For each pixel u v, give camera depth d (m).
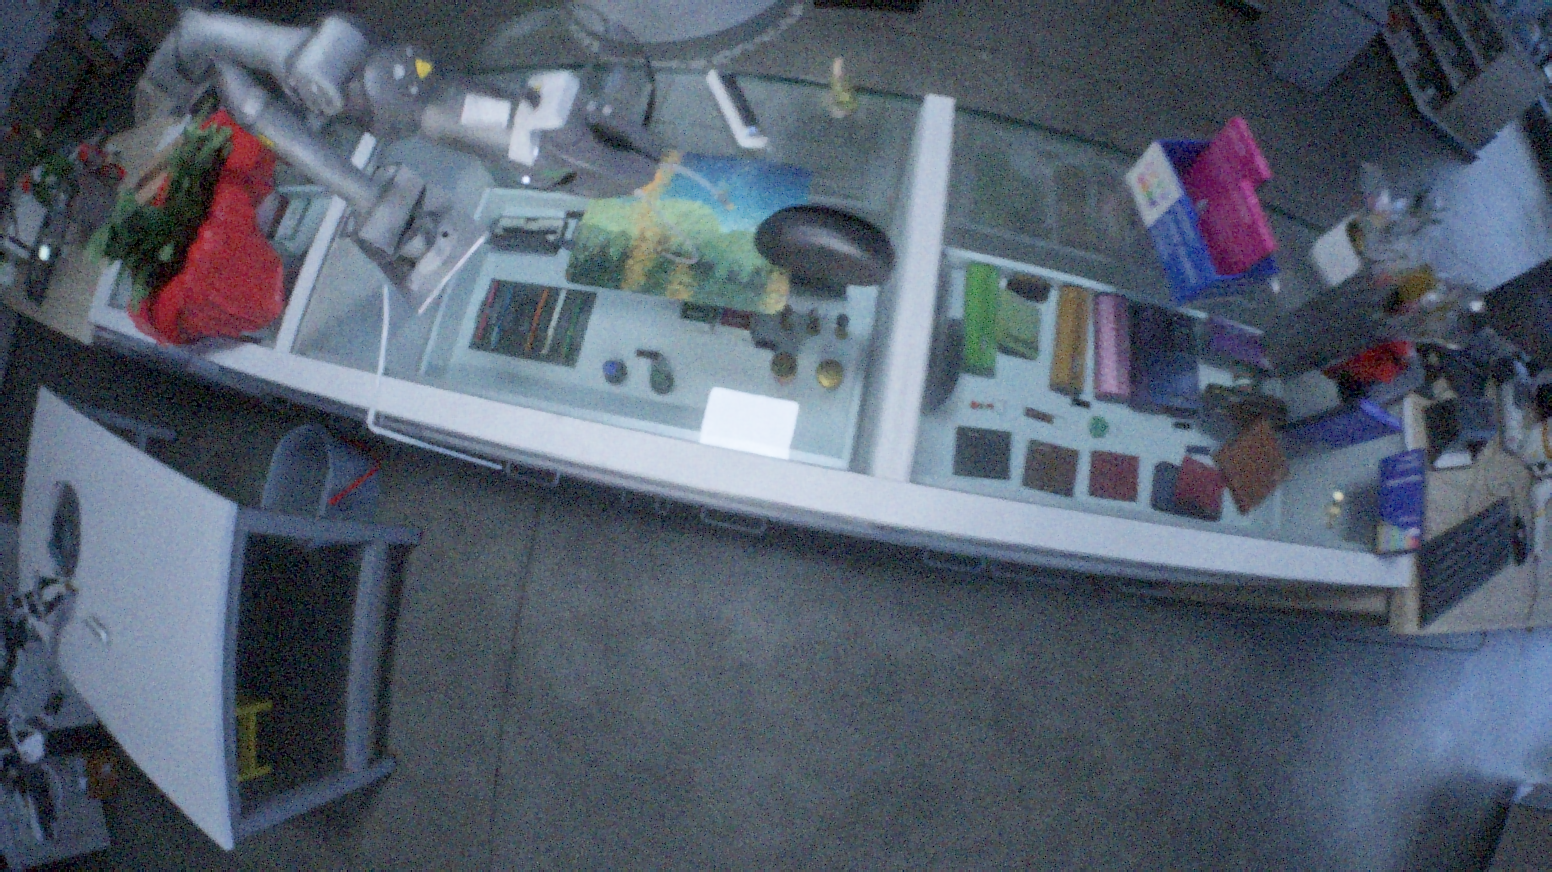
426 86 0.366
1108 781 1.391
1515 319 0.467
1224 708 1.418
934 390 0.940
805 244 0.618
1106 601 1.514
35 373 1.803
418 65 0.358
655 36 1.820
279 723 1.426
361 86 0.341
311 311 0.745
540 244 1.141
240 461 1.641
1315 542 0.637
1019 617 1.514
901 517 0.645
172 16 2.099
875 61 1.929
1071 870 1.327
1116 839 1.342
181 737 0.707
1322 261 0.676
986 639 1.504
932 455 1.085
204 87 1.167
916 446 1.089
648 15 1.718
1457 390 0.652
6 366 1.851
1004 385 1.112
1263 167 0.571
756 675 1.495
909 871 1.353
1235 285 0.641
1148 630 1.490
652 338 1.143
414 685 1.480
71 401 1.063
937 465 1.081
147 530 0.812
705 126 1.870
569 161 0.448
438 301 1.093
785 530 1.580
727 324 1.081
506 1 2.086
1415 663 1.378
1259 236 0.557
